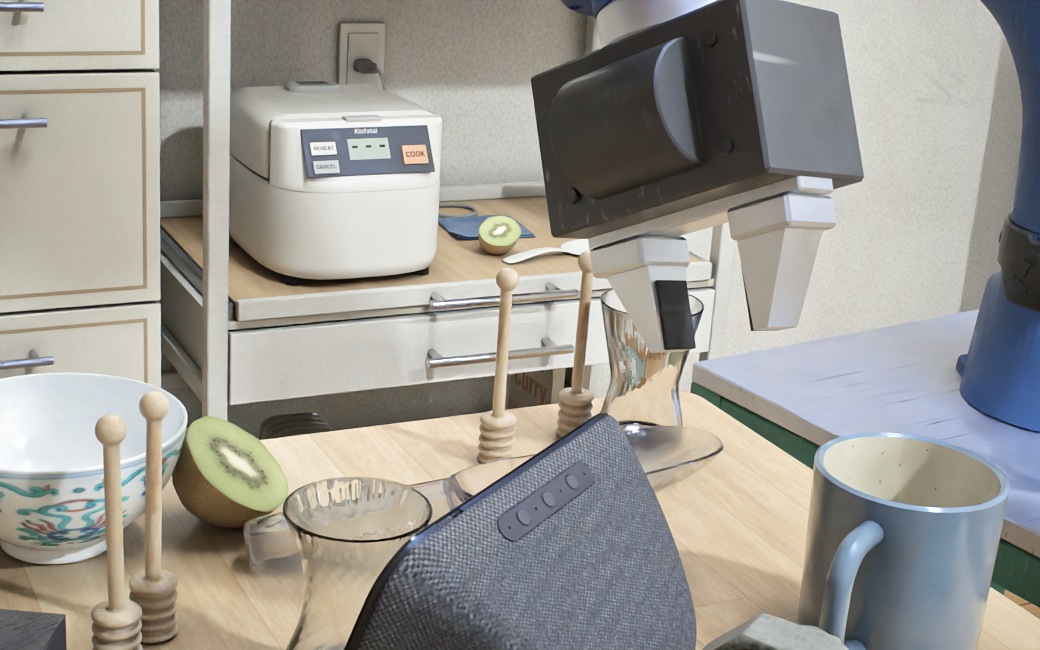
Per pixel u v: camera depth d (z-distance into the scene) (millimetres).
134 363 1833
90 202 1752
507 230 2119
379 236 1940
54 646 632
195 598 714
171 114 2192
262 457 791
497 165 2445
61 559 733
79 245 1761
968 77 2815
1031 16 1131
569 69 617
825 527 672
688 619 513
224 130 1785
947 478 712
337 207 1905
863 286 2855
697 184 572
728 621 726
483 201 2395
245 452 784
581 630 471
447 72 2359
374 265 1949
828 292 2823
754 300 580
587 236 633
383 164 1923
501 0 2363
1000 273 1203
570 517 499
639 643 488
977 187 2905
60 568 732
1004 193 2940
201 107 2208
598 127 578
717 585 759
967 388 1221
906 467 720
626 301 623
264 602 714
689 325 622
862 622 666
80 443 793
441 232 2215
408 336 1970
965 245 2936
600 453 530
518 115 2435
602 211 605
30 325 1764
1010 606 759
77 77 1704
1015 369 1175
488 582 456
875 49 2703
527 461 504
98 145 1736
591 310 2081
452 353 2006
